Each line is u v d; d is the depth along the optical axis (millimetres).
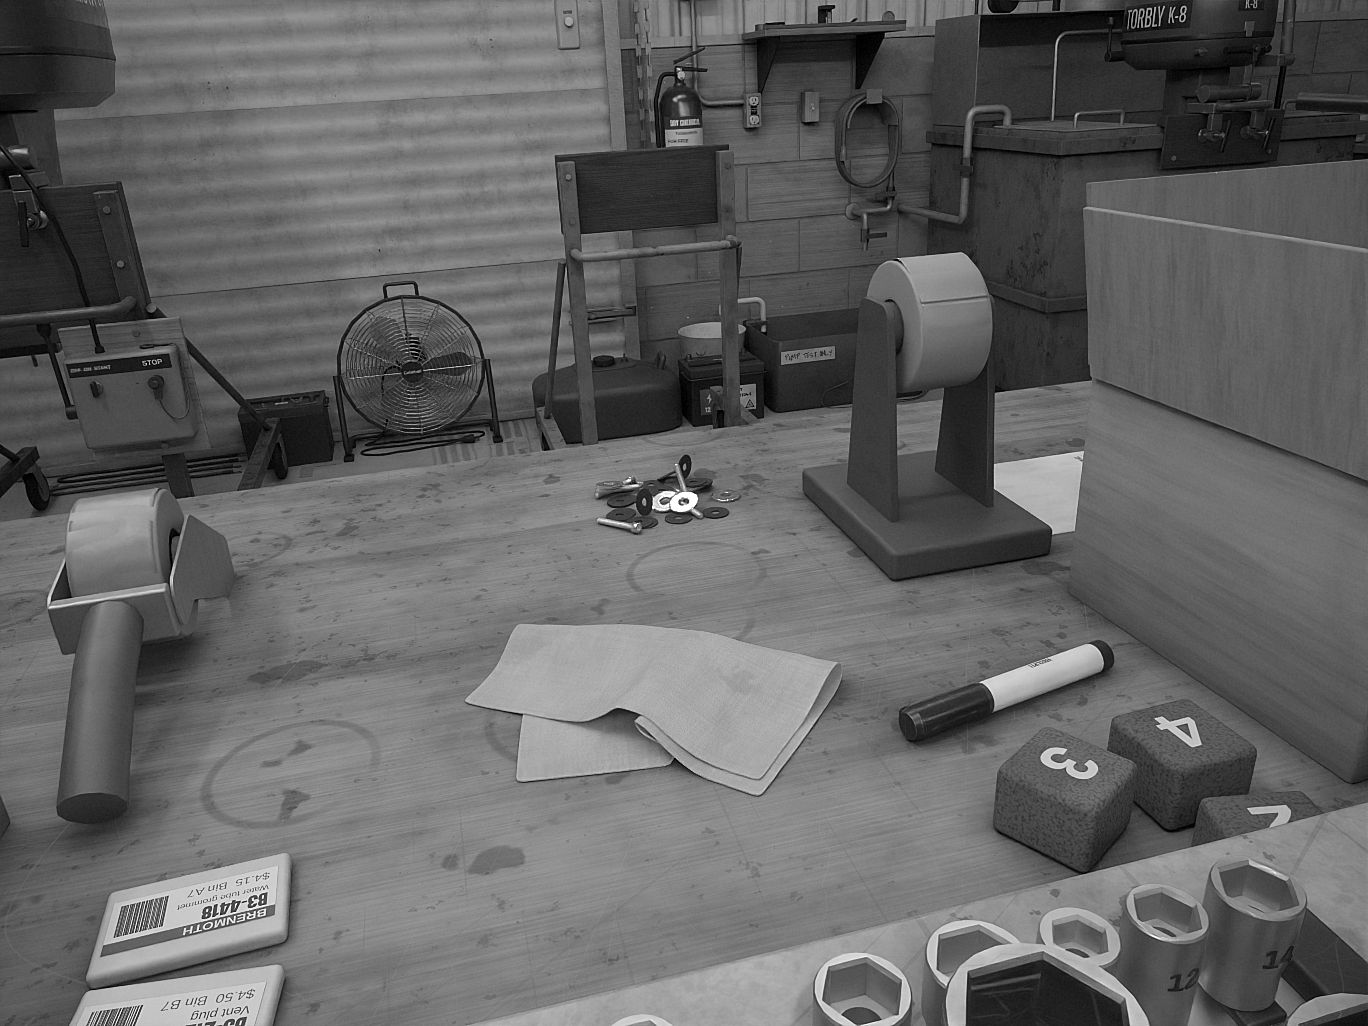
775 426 980
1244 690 517
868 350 702
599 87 3390
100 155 3096
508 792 491
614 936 405
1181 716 462
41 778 519
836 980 219
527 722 542
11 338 2139
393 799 490
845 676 570
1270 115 3023
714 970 264
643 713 509
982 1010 154
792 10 3519
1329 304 416
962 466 748
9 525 842
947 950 225
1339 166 612
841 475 793
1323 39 4056
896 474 698
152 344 2131
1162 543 557
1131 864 291
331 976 393
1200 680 546
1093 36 3665
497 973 390
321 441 3331
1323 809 450
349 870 446
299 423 3291
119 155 3109
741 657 561
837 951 268
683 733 510
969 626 614
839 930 402
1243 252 450
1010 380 3376
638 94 3466
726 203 2678
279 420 3207
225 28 3062
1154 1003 227
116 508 577
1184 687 543
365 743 534
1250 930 226
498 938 407
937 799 471
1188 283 489
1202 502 524
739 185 3694
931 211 3627
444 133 3317
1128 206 575
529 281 3542
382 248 3396
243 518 831
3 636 663
